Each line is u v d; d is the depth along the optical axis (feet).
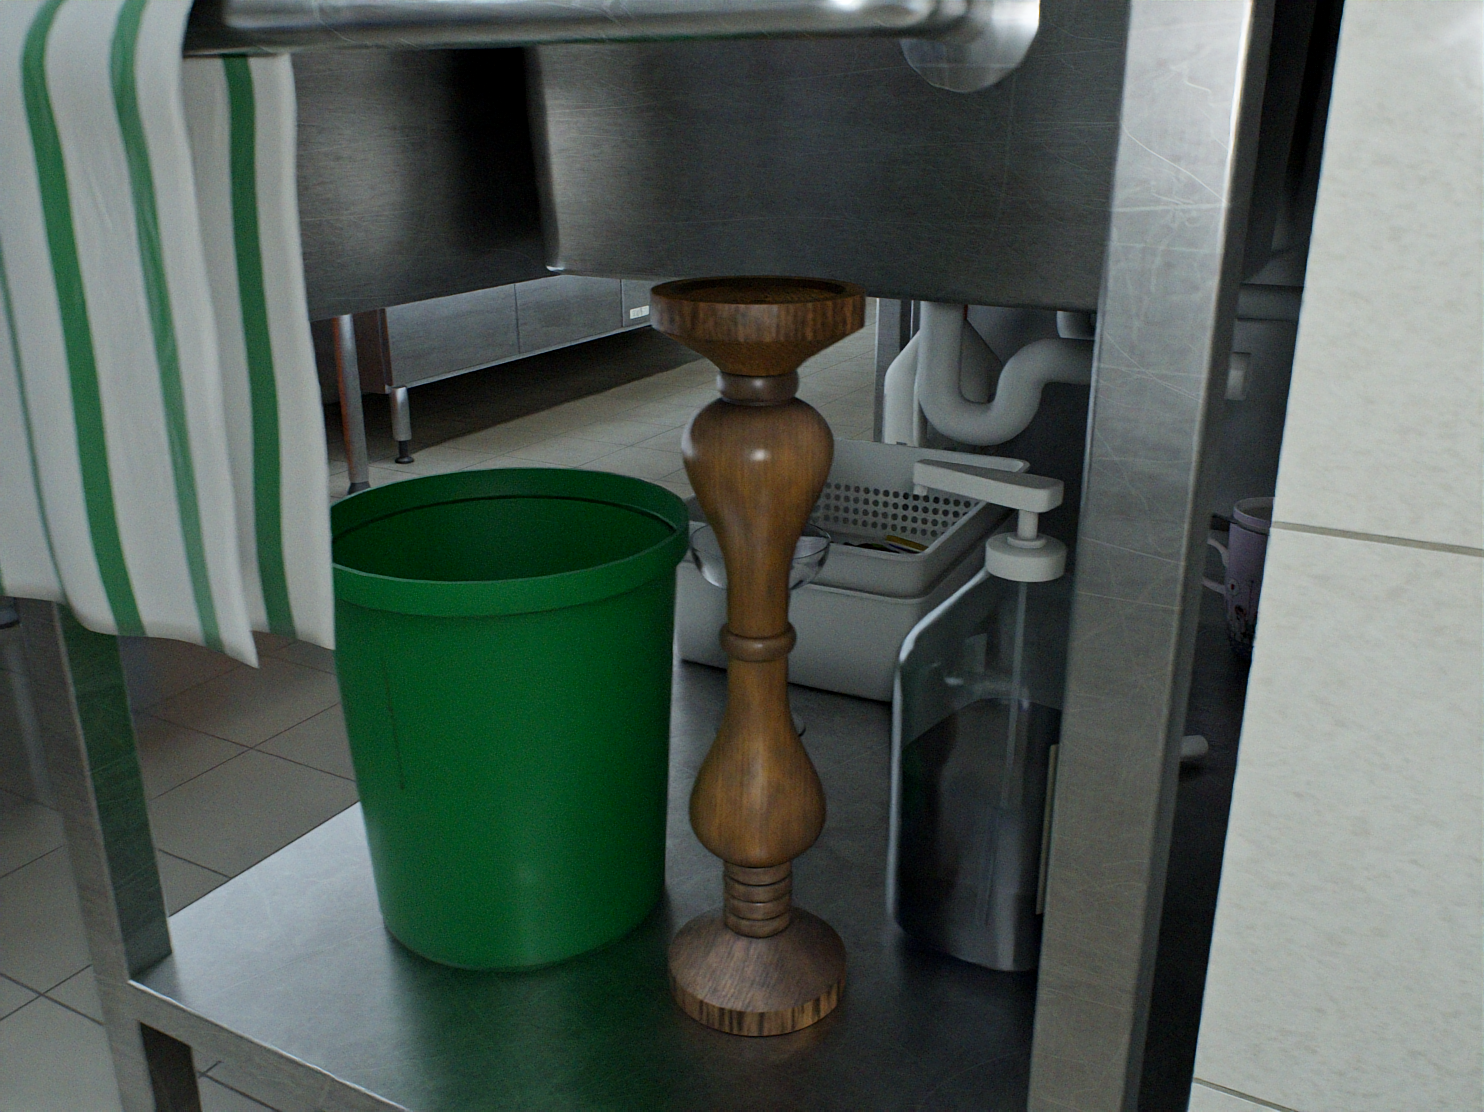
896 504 4.863
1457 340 1.115
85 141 1.491
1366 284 1.136
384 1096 2.343
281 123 1.519
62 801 2.560
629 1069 2.407
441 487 2.988
